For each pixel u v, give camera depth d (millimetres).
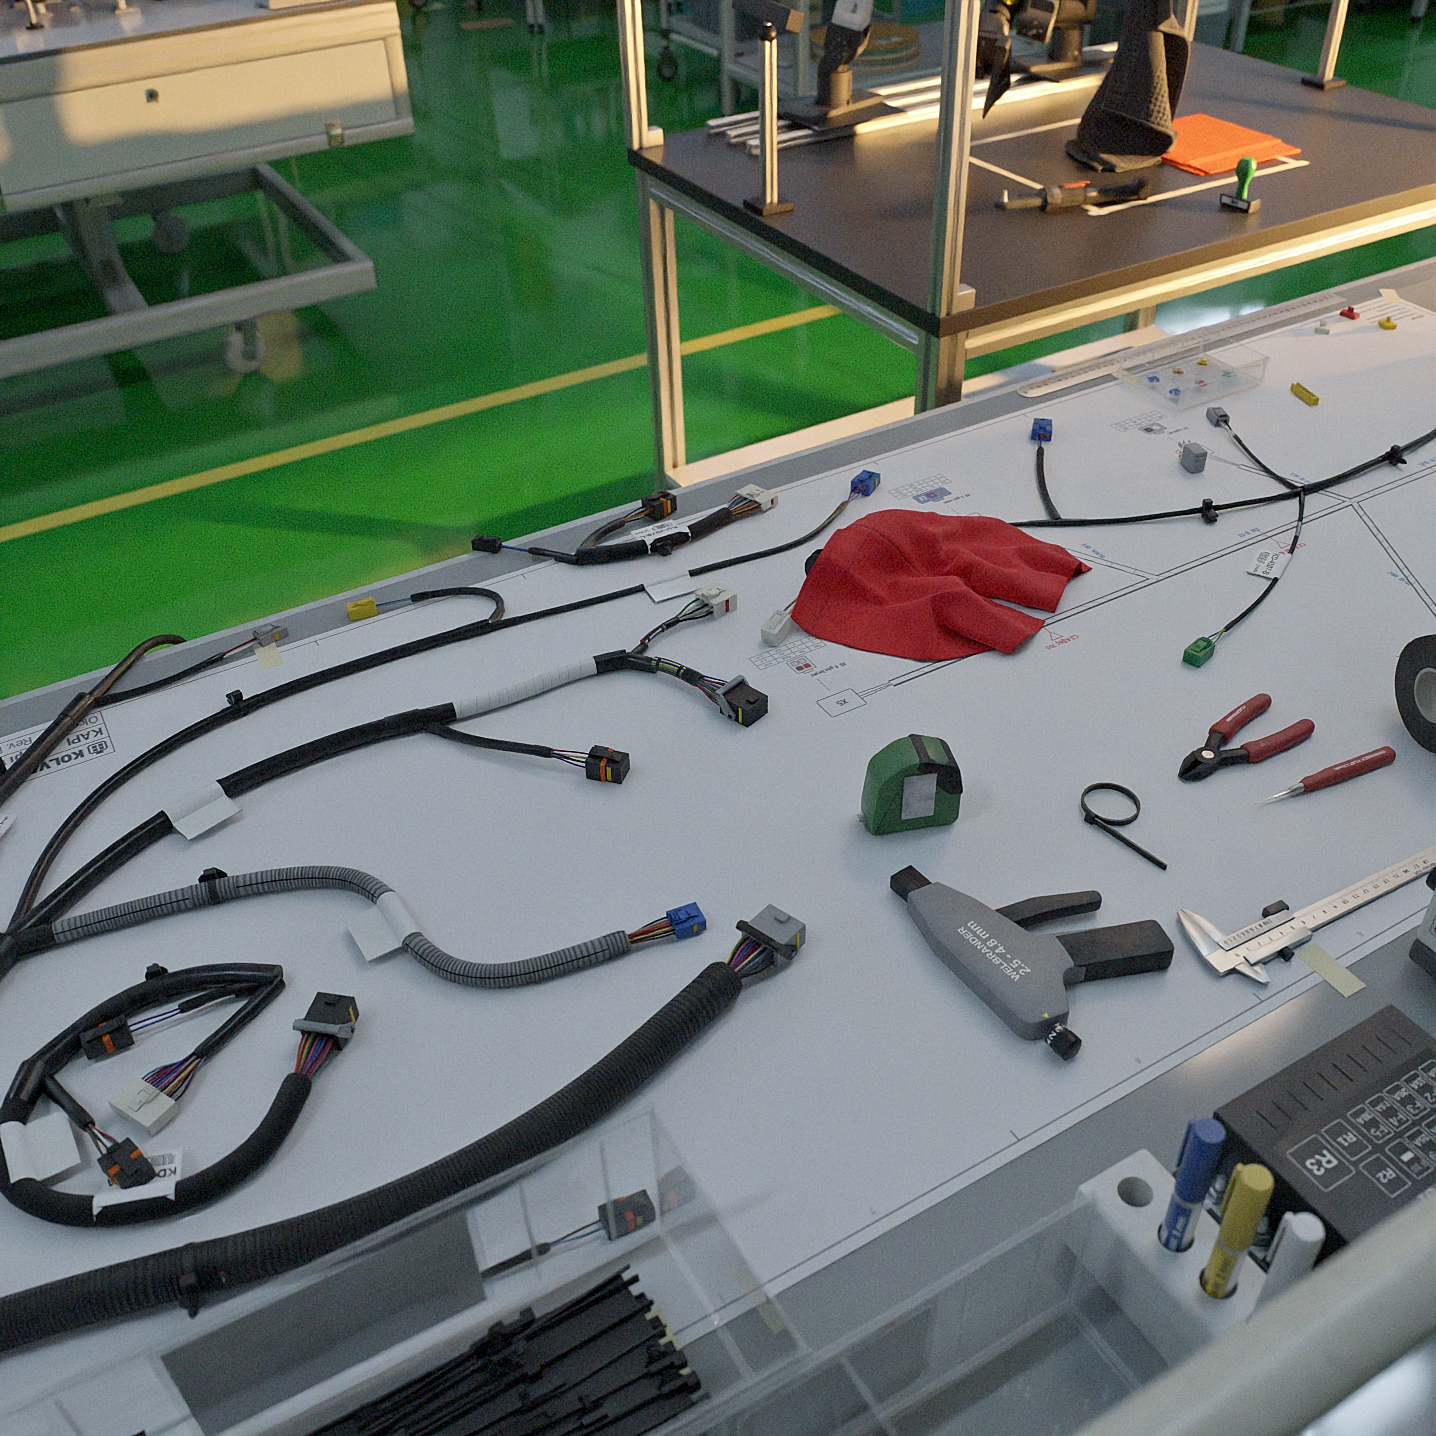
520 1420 670
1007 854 1020
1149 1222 728
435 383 3781
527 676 1204
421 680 1205
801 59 4965
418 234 4682
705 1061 884
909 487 1436
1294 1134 756
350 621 1279
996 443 1504
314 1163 834
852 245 2108
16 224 4320
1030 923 955
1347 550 1321
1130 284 2036
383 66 3538
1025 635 1204
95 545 3179
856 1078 871
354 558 3100
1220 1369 328
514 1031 907
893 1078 870
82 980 951
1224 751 1085
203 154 3435
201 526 3230
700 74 6147
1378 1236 357
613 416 3596
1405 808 1044
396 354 3935
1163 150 2346
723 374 3769
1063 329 2030
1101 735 1121
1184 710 1142
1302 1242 620
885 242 2114
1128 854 1016
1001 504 1404
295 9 3370
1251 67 2831
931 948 947
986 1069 873
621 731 1143
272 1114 839
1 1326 732
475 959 956
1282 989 914
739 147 2498
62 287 4424
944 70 1711
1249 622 1235
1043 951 921
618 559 1338
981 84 2706
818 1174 819
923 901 960
